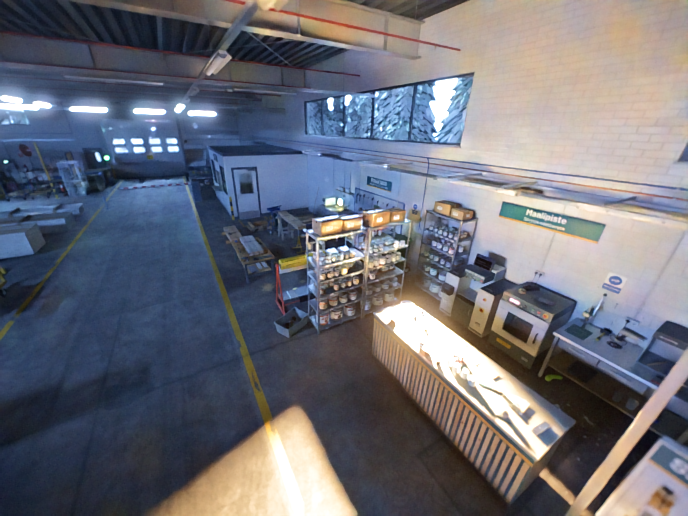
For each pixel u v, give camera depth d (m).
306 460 3.239
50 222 9.491
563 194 4.231
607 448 3.413
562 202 4.049
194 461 3.211
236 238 9.071
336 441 3.441
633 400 3.774
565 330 4.052
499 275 5.130
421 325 4.052
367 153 8.270
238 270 7.491
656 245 3.487
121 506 2.823
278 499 2.896
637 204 3.529
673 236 3.350
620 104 3.522
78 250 8.518
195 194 14.014
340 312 5.376
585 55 3.717
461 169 5.657
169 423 3.617
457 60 5.283
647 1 3.177
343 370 4.451
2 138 16.529
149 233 9.947
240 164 10.785
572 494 2.975
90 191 15.783
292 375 4.346
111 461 3.198
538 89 4.249
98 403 3.860
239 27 2.519
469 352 3.555
